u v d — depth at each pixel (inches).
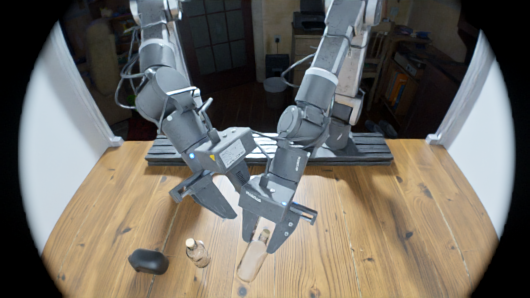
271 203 10.83
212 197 12.86
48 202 20.85
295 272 17.99
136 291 16.93
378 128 79.48
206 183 12.57
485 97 20.69
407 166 26.12
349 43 13.64
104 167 28.11
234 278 17.81
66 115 23.66
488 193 20.48
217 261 18.91
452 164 25.94
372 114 89.63
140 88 12.26
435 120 53.95
